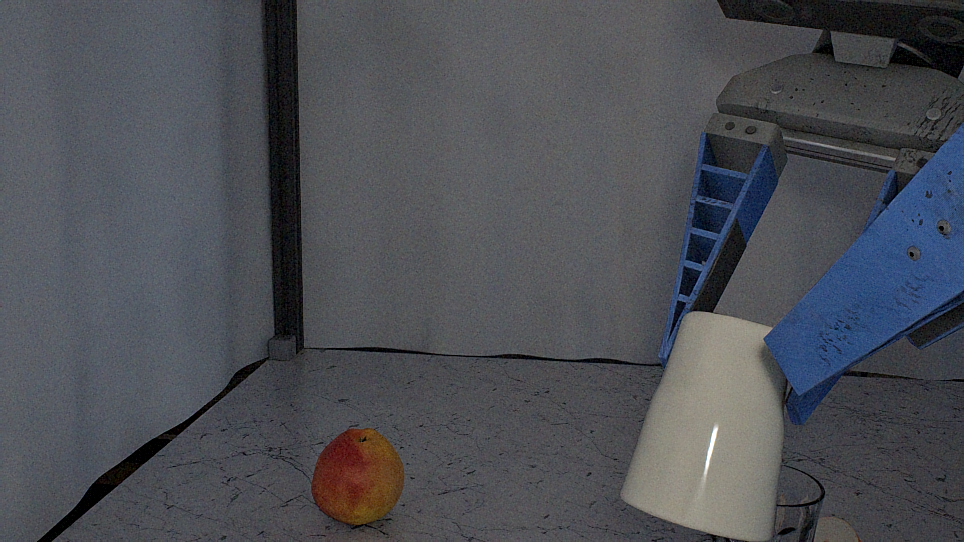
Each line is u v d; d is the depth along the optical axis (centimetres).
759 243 112.0
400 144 116.0
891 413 100.2
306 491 78.1
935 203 21.4
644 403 102.0
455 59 111.9
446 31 111.5
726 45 109.2
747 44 108.3
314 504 75.6
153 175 86.5
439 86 113.0
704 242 40.4
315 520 72.8
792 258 111.6
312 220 118.1
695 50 109.9
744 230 41.1
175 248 90.7
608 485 80.4
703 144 42.0
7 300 64.3
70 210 72.1
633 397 103.9
